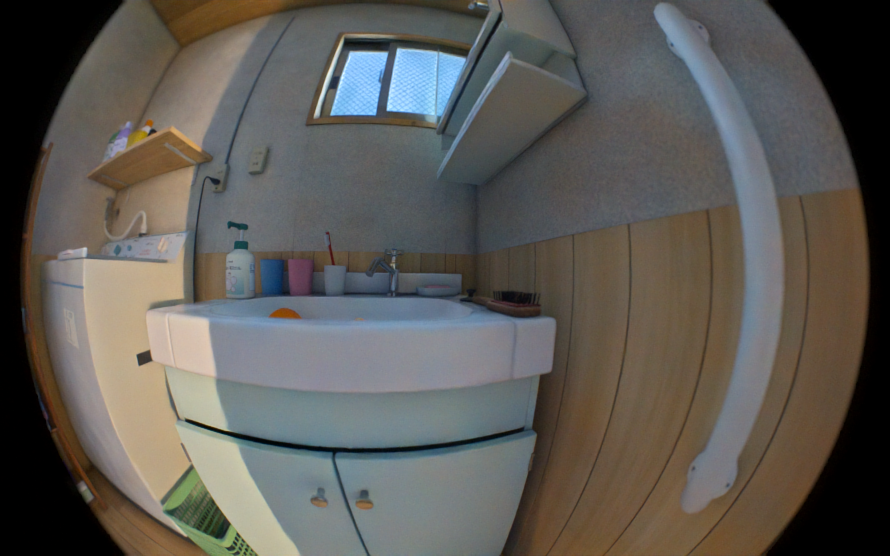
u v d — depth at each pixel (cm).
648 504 12.3
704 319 13.4
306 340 22.2
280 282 54.0
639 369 20.4
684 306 15.8
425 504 25.7
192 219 50.4
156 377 27.9
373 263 49.8
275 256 59.5
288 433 23.3
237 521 16.8
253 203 57.1
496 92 27.5
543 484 32.5
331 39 59.3
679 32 5.2
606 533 15.2
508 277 53.7
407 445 27.2
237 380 19.8
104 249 26.6
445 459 26.4
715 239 12.2
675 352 16.2
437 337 25.5
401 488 24.9
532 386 31.5
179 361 17.2
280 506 20.1
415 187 69.3
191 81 41.7
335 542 21.8
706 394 11.5
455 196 72.3
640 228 21.3
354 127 64.3
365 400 26.0
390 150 67.3
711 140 10.4
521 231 48.1
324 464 22.5
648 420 17.4
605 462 21.4
